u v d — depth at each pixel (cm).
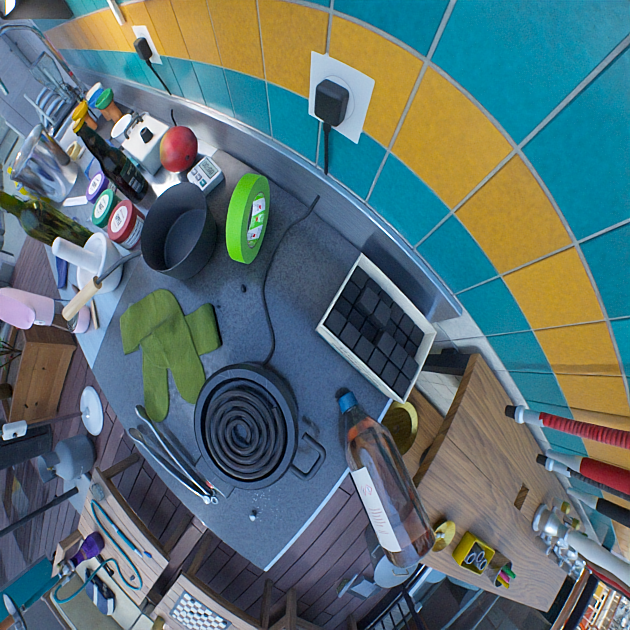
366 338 27.8
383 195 25.1
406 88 12.0
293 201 38.2
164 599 66.0
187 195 32.5
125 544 69.7
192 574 75.9
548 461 17.5
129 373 34.3
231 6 12.0
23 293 18.3
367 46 10.9
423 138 14.8
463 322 29.9
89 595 57.1
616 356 7.1
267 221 37.7
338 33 11.2
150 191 40.1
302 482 32.9
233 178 38.8
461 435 27.3
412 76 10.8
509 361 24.5
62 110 47.8
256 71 19.4
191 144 34.8
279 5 10.7
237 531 31.4
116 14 13.8
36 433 94.1
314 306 36.2
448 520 24.0
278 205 38.1
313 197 34.9
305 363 35.2
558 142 5.6
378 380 27.1
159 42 19.4
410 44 8.8
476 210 15.5
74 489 98.5
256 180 26.1
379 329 30.6
